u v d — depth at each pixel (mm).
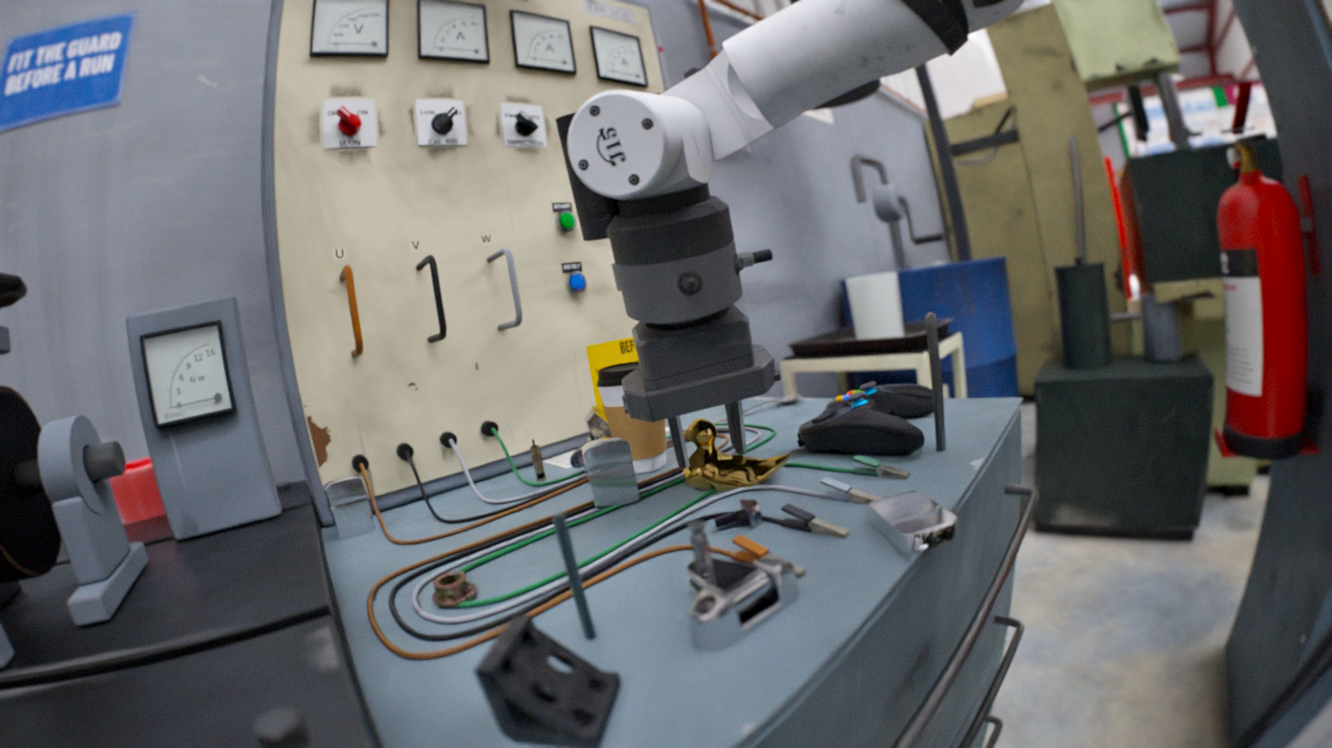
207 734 96
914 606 243
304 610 195
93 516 175
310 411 423
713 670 190
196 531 297
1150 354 1012
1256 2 235
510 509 436
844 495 339
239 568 242
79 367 434
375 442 465
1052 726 575
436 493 507
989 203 2410
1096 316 1116
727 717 159
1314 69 167
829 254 1707
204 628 166
